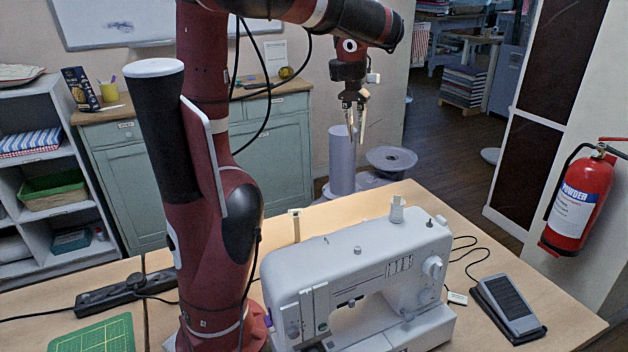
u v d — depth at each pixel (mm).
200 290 650
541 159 1941
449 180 2840
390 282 673
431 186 2765
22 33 1703
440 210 1236
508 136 2100
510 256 1032
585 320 838
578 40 1627
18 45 1717
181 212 582
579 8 1590
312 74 2474
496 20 6774
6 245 1883
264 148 2132
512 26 3622
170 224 602
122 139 1755
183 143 532
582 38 1609
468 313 863
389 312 765
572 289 1519
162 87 481
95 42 1840
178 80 496
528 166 2025
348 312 767
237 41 697
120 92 1991
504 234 2252
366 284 642
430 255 690
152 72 467
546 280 950
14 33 1690
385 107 2887
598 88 1245
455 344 792
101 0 1770
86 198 1916
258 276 981
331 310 632
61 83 1745
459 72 4028
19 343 806
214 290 648
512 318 806
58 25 1738
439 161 3123
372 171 2095
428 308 774
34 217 1790
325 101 2619
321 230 1151
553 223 1350
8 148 1650
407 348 720
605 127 1254
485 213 2409
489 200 2350
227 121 769
